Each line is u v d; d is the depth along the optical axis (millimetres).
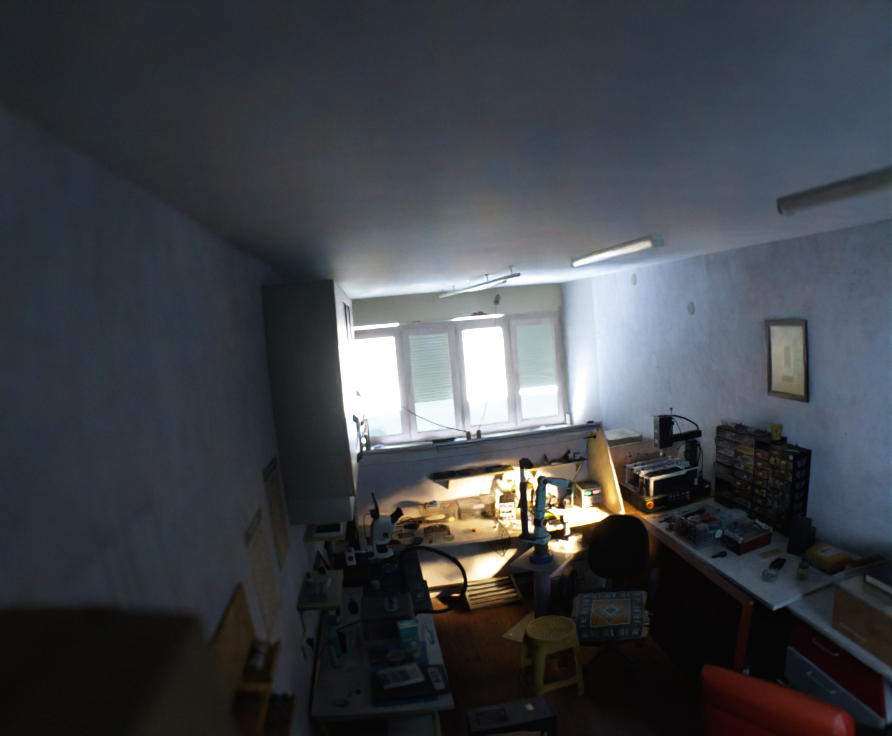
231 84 634
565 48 630
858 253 2394
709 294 4070
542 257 3569
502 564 4448
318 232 1878
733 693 1554
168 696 328
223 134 812
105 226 843
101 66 494
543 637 2796
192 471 1225
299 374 2389
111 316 864
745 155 1134
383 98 769
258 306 2279
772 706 1450
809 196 1494
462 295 7285
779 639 2638
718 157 1166
